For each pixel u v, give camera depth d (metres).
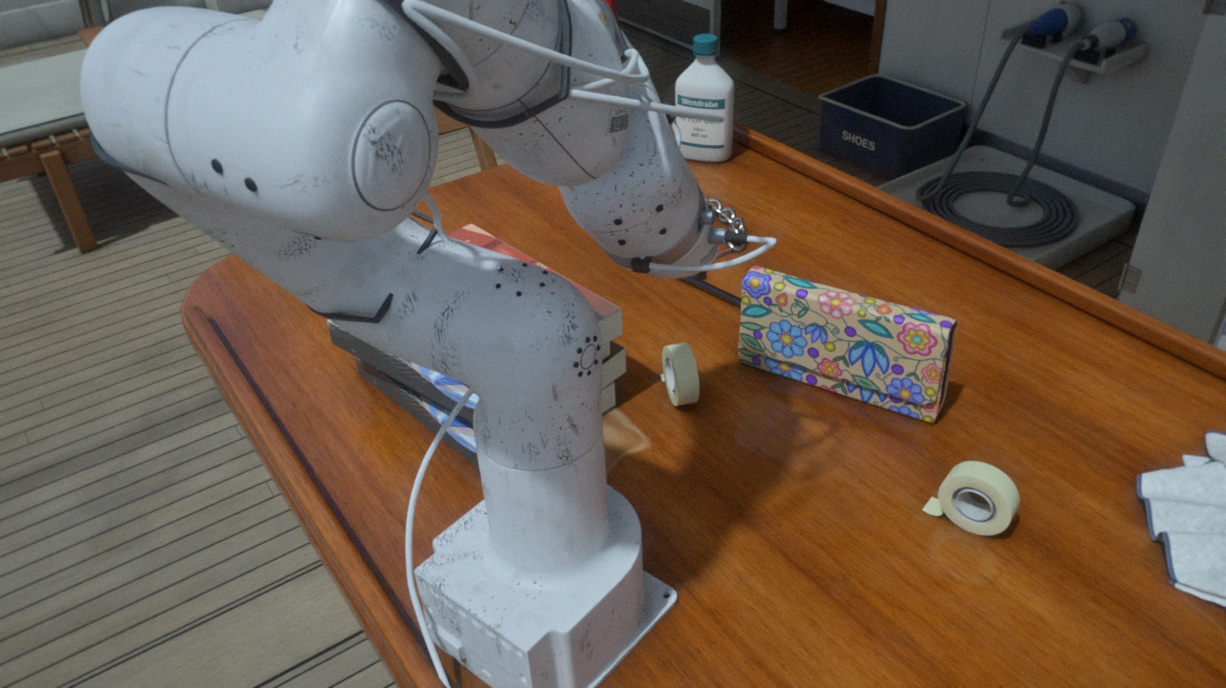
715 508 0.781
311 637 1.597
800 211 1.173
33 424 2.078
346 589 0.734
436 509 0.793
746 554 0.741
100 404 2.125
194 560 1.746
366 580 0.707
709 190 1.227
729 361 0.938
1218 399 0.864
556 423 0.554
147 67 0.387
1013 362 0.919
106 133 0.411
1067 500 0.773
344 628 1.609
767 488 0.797
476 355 0.537
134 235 2.745
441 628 0.661
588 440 0.581
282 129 0.351
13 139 2.484
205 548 1.768
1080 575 0.712
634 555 0.646
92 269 2.600
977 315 0.983
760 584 0.717
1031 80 2.644
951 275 1.045
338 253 0.544
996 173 2.728
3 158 2.474
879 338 0.827
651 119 0.572
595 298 0.843
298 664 1.556
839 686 0.645
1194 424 0.838
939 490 0.748
